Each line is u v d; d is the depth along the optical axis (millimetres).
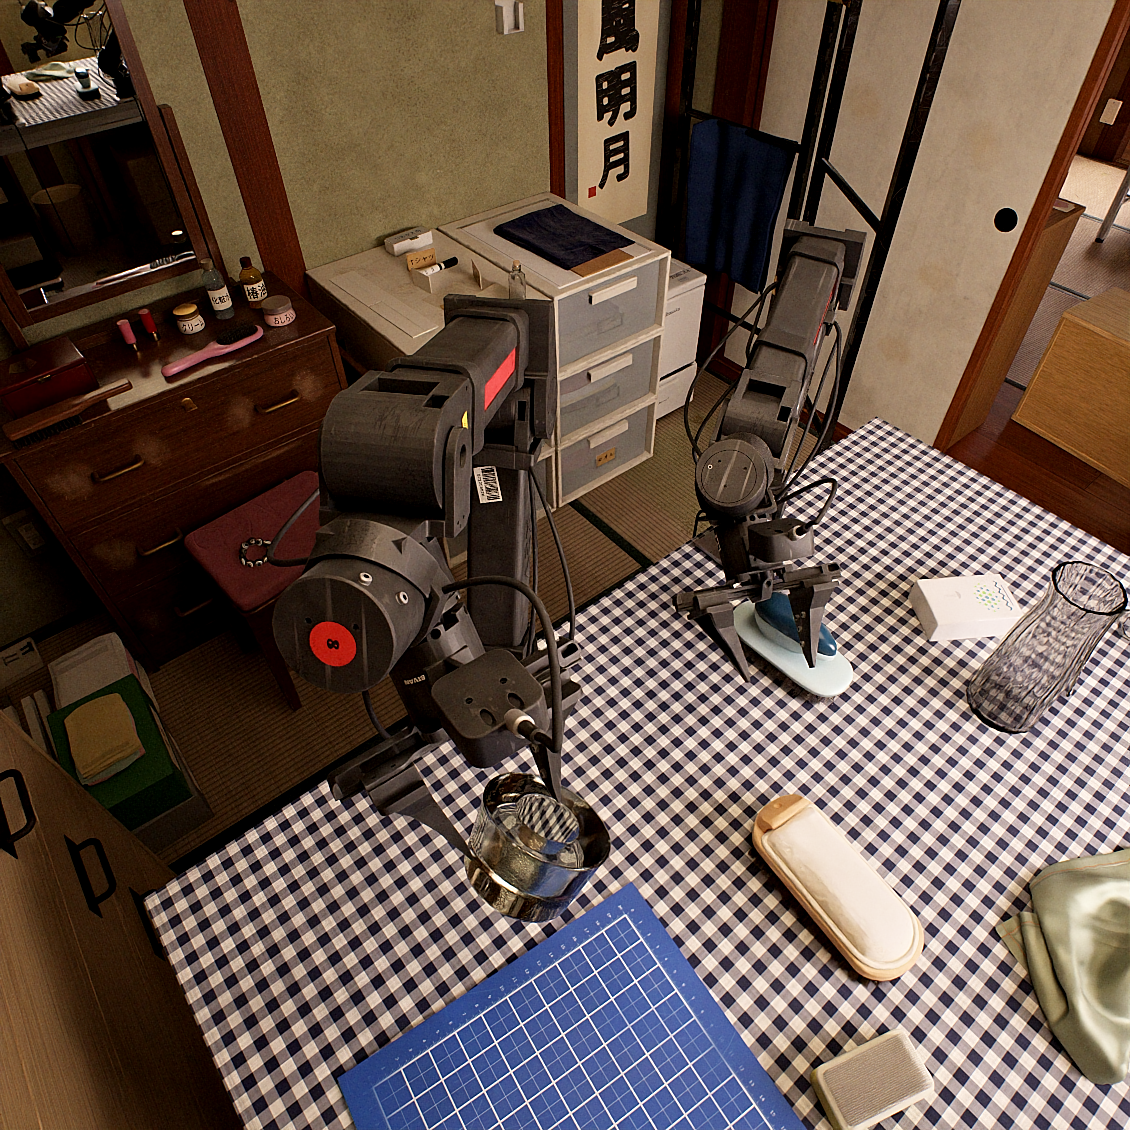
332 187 1822
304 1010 638
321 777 1694
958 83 1731
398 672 423
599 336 2064
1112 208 3385
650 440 2394
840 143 2039
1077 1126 568
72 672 1708
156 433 1539
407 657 415
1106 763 781
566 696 456
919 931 643
